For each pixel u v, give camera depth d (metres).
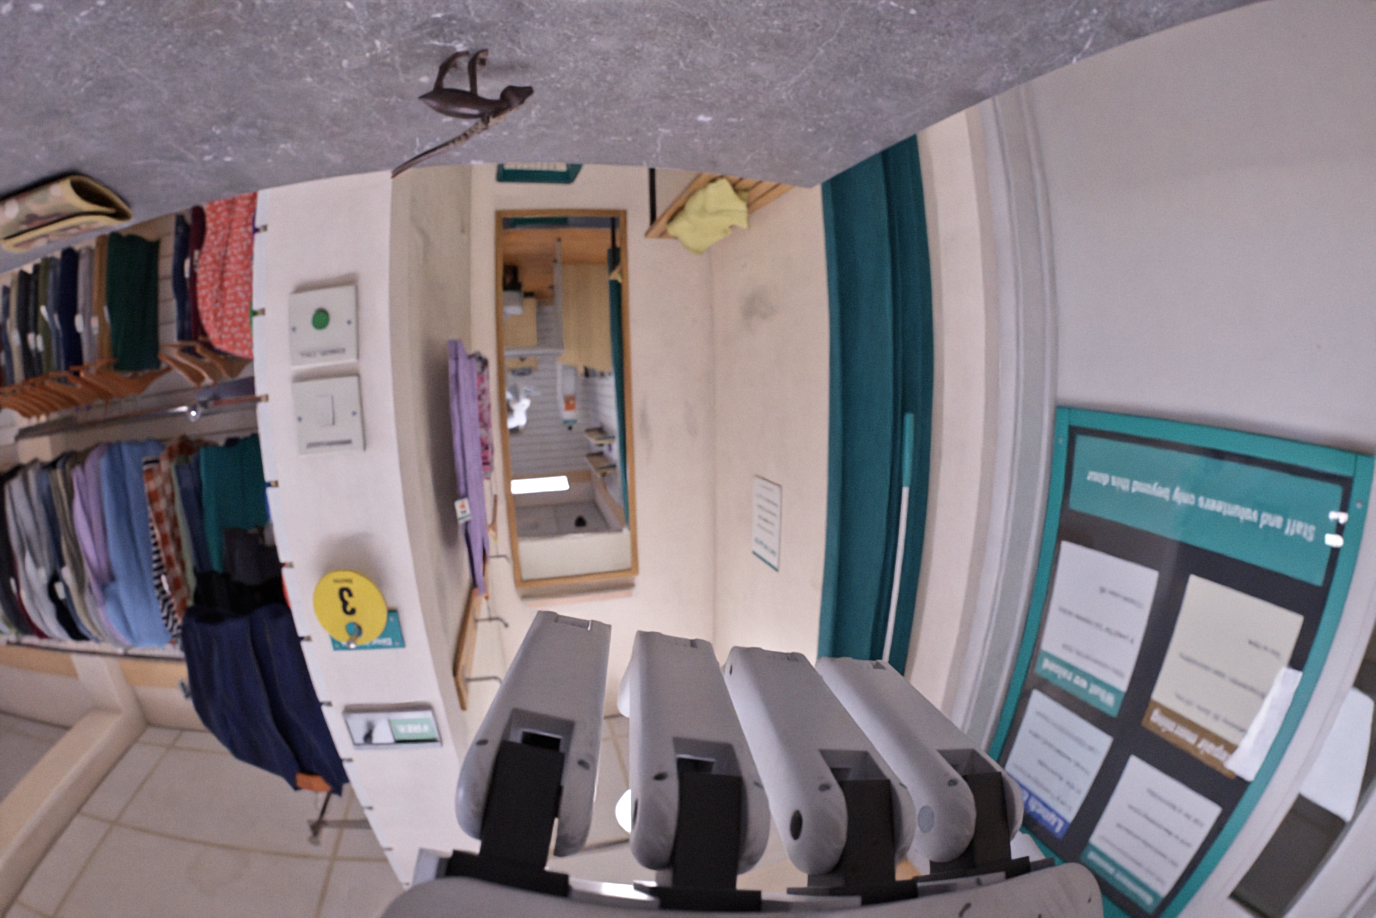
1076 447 0.688
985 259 0.698
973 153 0.662
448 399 1.256
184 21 0.102
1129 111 0.451
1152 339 0.527
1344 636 0.214
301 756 0.894
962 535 0.808
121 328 1.037
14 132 0.081
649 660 0.080
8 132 0.077
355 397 0.488
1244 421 0.388
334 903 1.069
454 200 1.319
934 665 0.875
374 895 1.148
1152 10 0.098
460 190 1.437
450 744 0.593
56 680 1.368
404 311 0.564
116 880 0.722
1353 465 0.216
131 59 0.102
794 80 0.252
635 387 2.066
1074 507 0.697
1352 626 0.204
